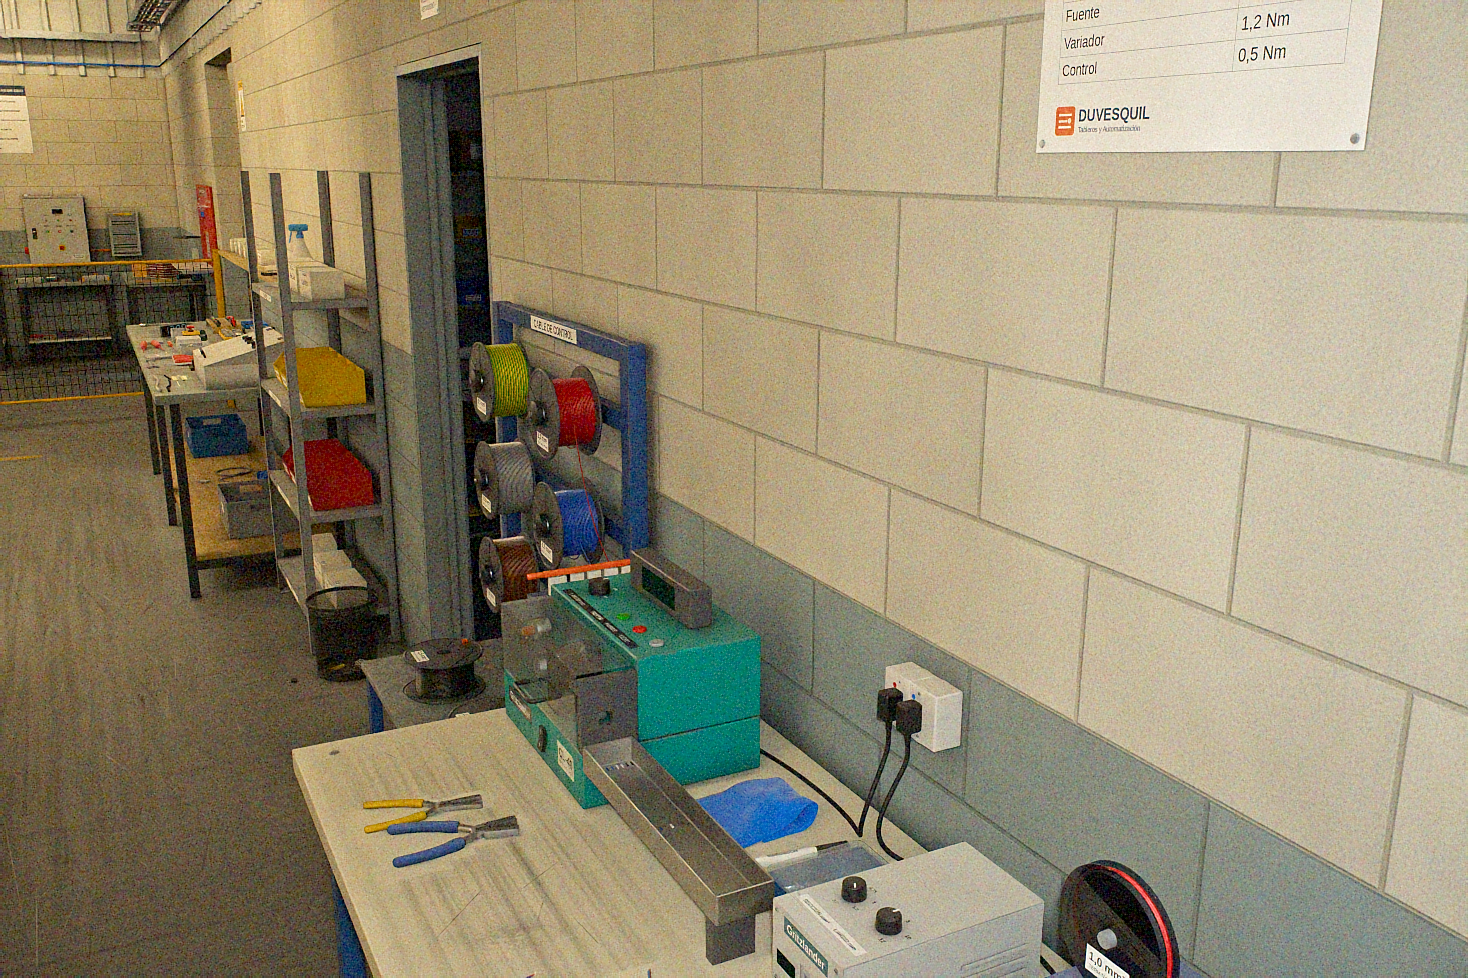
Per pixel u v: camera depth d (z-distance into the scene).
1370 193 1.075
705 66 2.133
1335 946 1.196
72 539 6.323
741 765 1.986
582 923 1.611
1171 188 1.267
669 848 1.579
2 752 4.050
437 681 2.993
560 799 1.924
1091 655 1.451
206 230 9.927
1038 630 1.530
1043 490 1.492
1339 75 1.087
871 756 1.911
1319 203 1.120
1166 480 1.318
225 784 3.846
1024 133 1.450
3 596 5.496
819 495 1.959
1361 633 1.132
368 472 4.904
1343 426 1.124
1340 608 1.149
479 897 1.668
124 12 11.784
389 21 4.030
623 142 2.479
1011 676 1.586
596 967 1.524
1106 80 1.326
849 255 1.806
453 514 4.440
